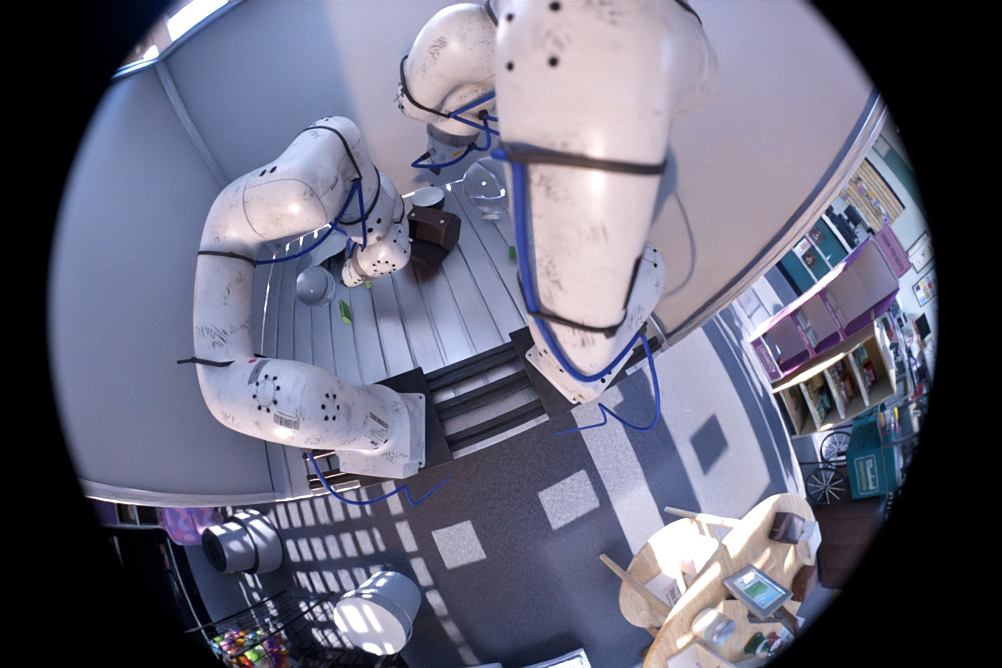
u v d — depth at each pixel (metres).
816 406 0.781
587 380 0.184
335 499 0.970
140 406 0.115
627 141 0.061
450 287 0.575
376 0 0.241
